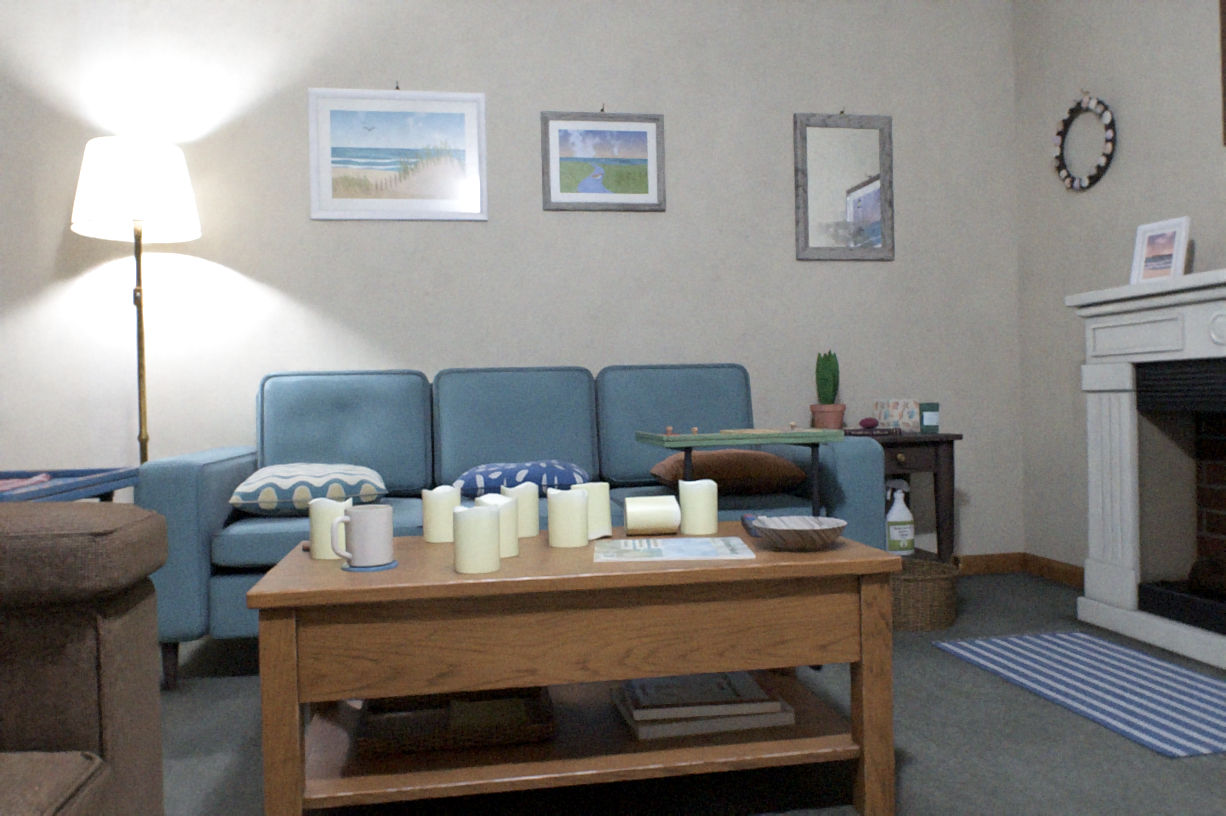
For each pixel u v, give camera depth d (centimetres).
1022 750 187.8
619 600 152.2
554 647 150.4
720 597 155.0
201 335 323.3
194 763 191.4
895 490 334.6
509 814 164.6
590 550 172.4
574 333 345.2
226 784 180.3
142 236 296.8
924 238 368.3
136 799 86.2
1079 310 291.0
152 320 320.6
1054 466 355.8
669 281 351.1
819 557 159.0
